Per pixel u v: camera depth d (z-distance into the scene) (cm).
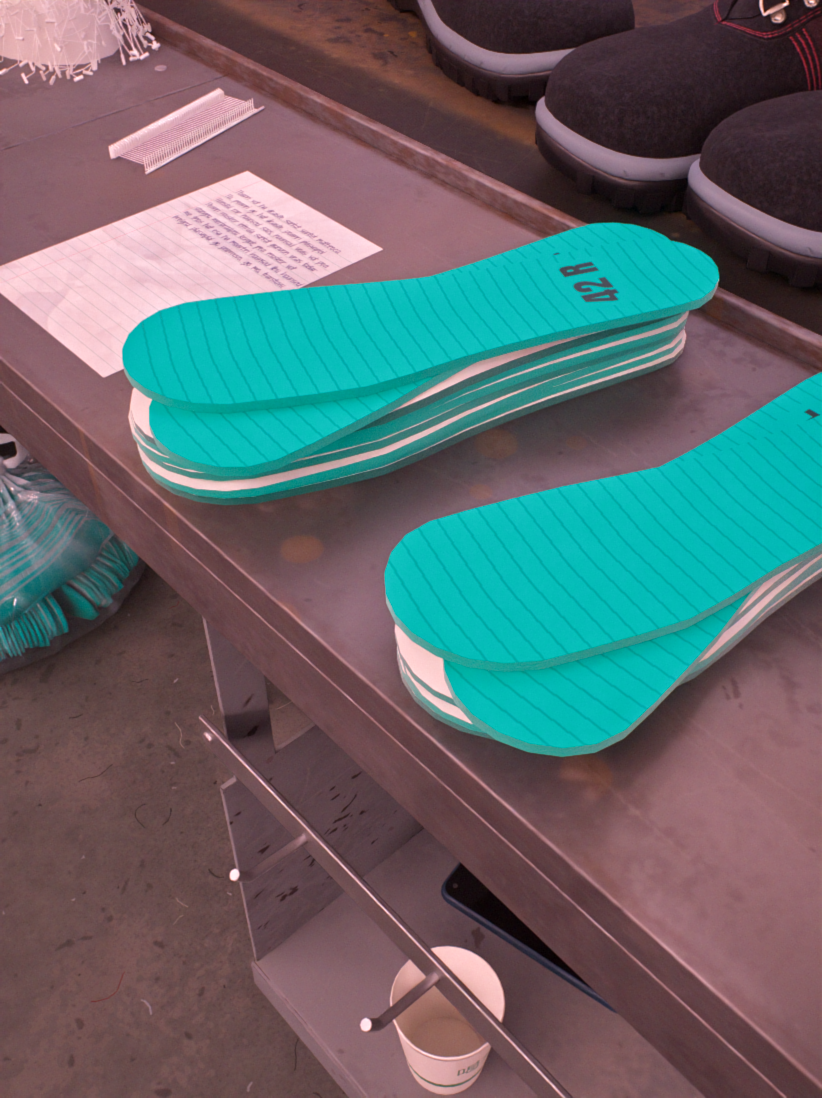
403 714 40.8
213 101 76.8
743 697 41.2
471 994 52.8
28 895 118.4
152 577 150.9
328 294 52.1
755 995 33.4
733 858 36.6
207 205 67.4
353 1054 79.9
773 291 60.4
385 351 48.8
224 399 46.5
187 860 121.1
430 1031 80.6
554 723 37.2
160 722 134.0
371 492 49.3
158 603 147.5
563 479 49.8
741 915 35.2
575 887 37.0
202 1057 106.6
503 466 50.4
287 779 73.8
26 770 129.4
